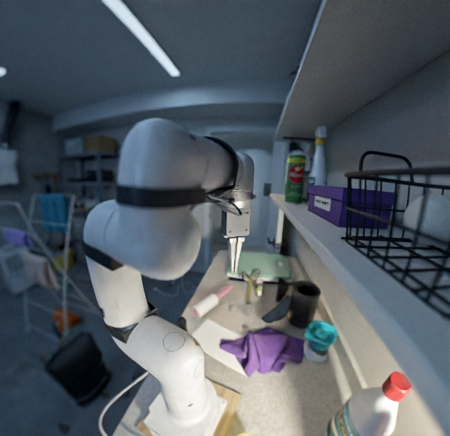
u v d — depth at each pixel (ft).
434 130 0.626
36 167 5.612
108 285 0.639
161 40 2.945
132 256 0.427
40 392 1.715
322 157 1.562
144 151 0.381
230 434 0.722
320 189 1.127
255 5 2.106
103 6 1.738
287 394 1.002
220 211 11.224
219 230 11.498
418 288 0.284
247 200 1.123
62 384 1.664
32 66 2.532
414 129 0.772
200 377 0.646
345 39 0.619
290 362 1.294
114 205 0.546
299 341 1.508
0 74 2.188
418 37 0.432
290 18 2.315
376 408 0.447
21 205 5.066
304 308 1.639
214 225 11.498
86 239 0.551
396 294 0.292
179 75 4.279
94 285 0.612
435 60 0.504
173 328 0.732
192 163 0.479
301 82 1.112
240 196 1.092
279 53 3.399
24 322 3.142
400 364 0.174
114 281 0.659
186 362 0.585
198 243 0.554
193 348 0.646
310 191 1.331
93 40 2.491
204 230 7.337
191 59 3.741
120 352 3.374
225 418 0.813
